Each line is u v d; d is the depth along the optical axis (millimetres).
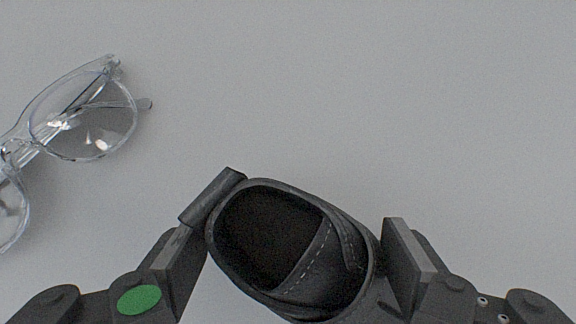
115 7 194
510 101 206
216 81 191
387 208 187
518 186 196
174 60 191
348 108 196
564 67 213
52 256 168
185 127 185
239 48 196
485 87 206
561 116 207
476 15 214
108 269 169
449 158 196
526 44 214
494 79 207
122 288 85
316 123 192
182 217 108
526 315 77
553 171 200
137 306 78
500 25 215
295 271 103
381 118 196
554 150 202
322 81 197
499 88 207
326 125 193
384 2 210
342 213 130
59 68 185
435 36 209
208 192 110
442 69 205
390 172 191
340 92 197
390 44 205
